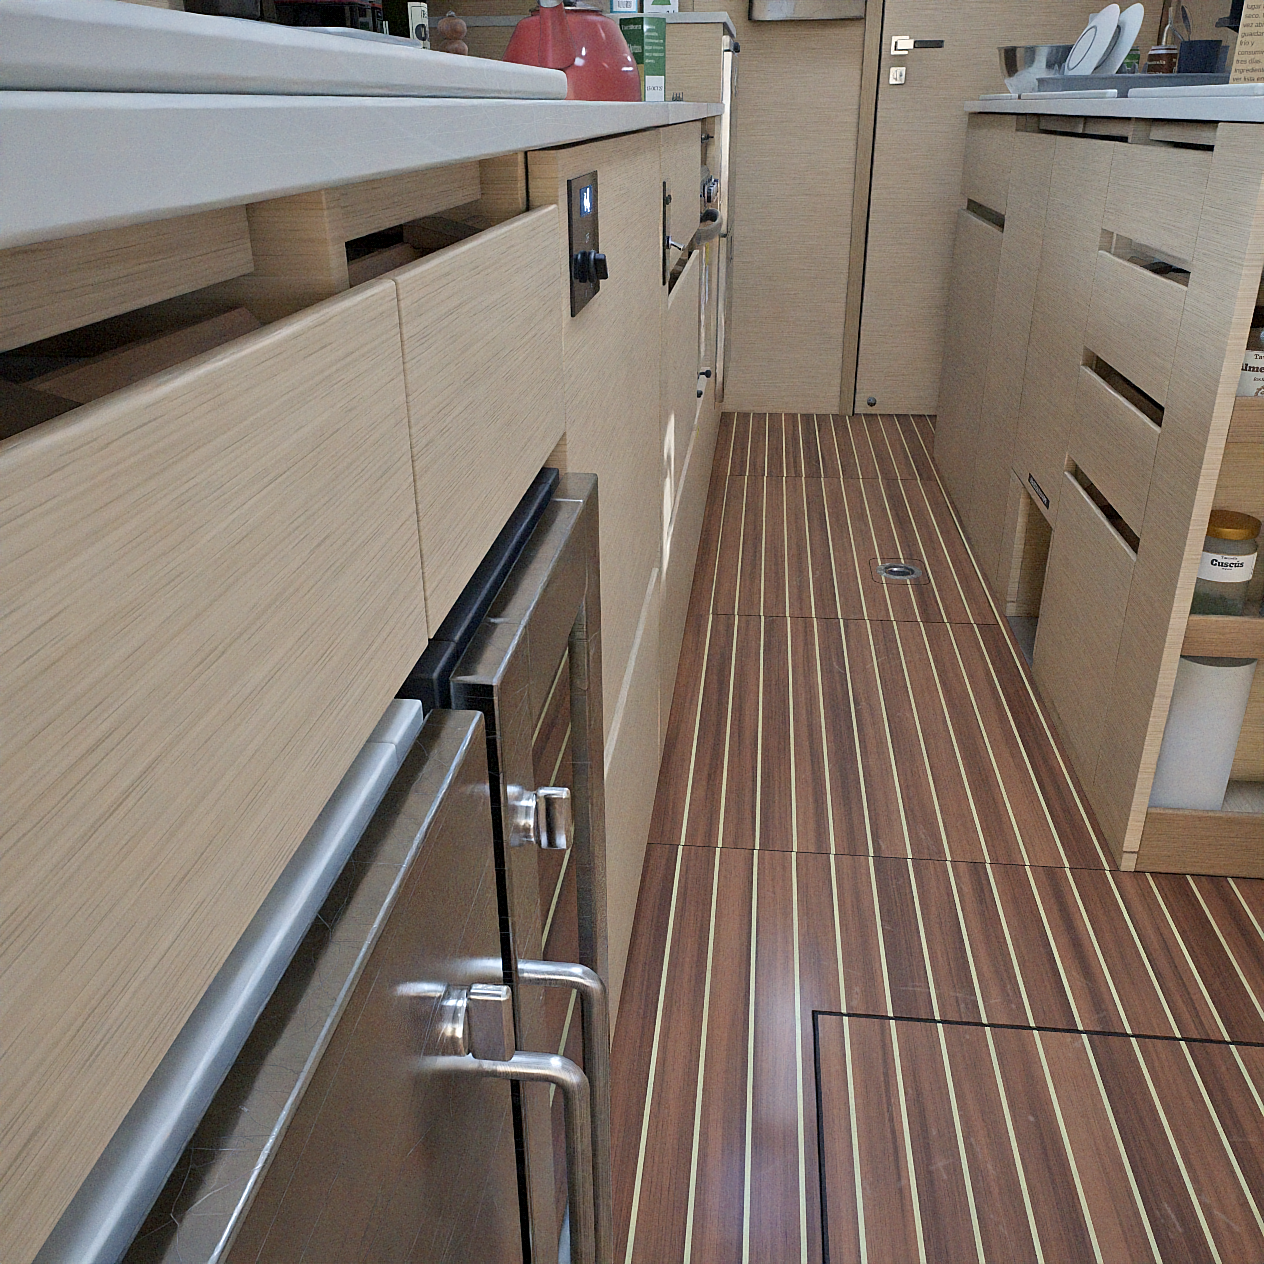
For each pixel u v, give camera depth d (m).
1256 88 1.157
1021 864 1.525
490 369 0.543
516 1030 0.559
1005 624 2.226
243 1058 0.289
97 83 0.209
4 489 0.197
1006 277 2.368
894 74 3.289
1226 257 1.235
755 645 2.149
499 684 0.481
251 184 0.263
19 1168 0.208
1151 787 1.455
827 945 1.382
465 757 0.427
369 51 0.346
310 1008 0.305
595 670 0.772
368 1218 0.334
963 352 2.844
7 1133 0.205
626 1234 1.030
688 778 1.727
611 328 0.964
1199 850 1.485
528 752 0.549
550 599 0.591
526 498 0.692
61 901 0.218
